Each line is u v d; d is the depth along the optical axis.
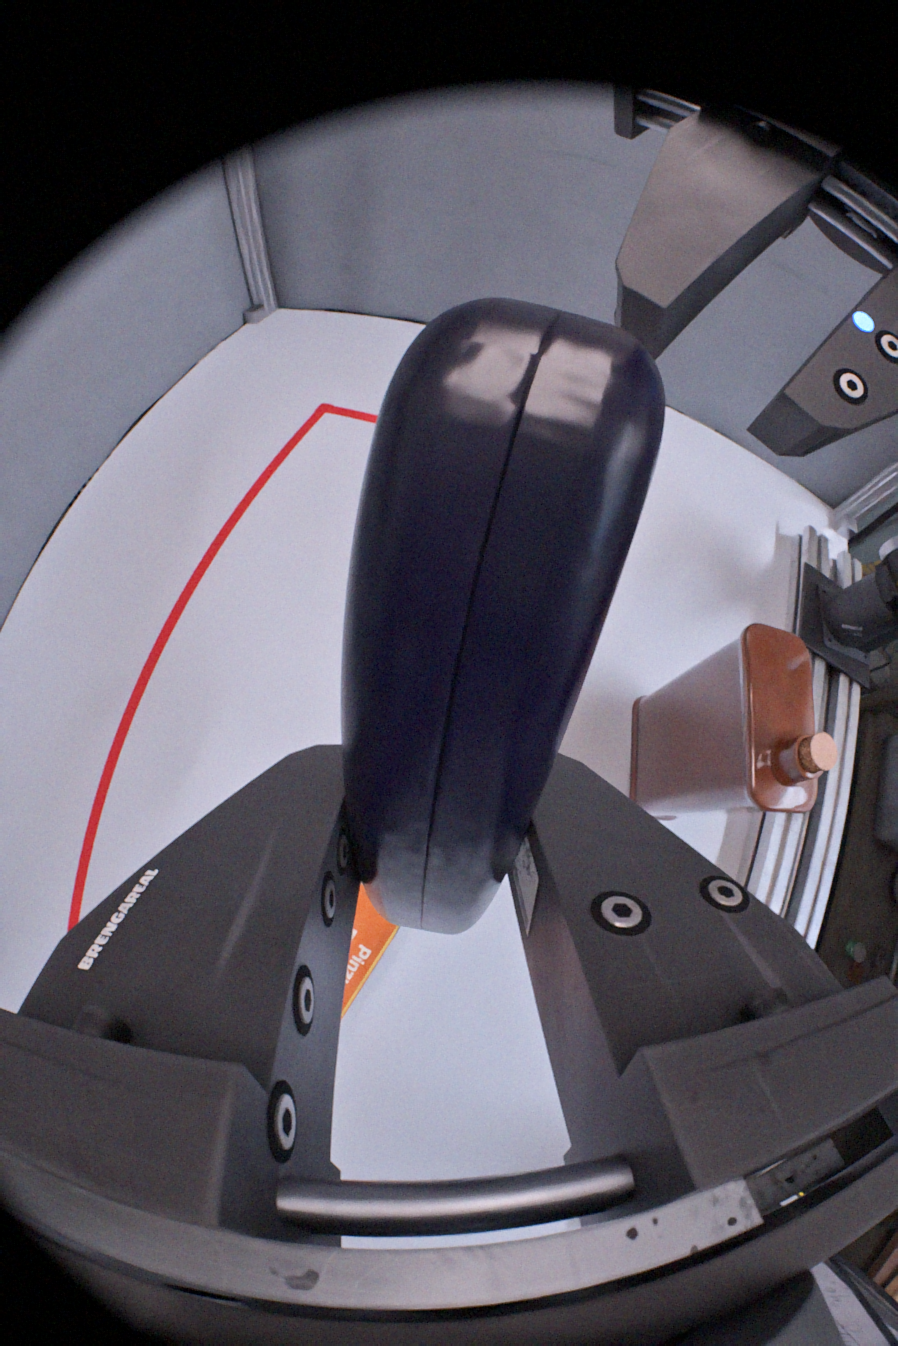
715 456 0.516
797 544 0.504
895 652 1.518
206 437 0.367
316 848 0.057
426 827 0.060
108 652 0.322
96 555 0.323
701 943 0.052
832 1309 0.104
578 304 0.388
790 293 0.274
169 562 0.346
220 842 0.054
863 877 1.252
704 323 0.363
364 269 0.353
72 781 0.299
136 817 0.315
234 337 0.387
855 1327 0.080
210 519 0.361
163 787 0.326
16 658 0.286
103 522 0.327
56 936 0.272
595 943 0.050
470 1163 0.338
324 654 0.375
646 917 0.055
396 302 0.417
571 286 0.362
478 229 0.290
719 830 0.435
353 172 0.187
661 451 0.494
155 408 0.351
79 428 0.259
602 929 0.052
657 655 0.445
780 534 0.518
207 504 0.361
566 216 0.258
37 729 0.290
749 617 0.481
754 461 0.535
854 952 1.158
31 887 0.269
